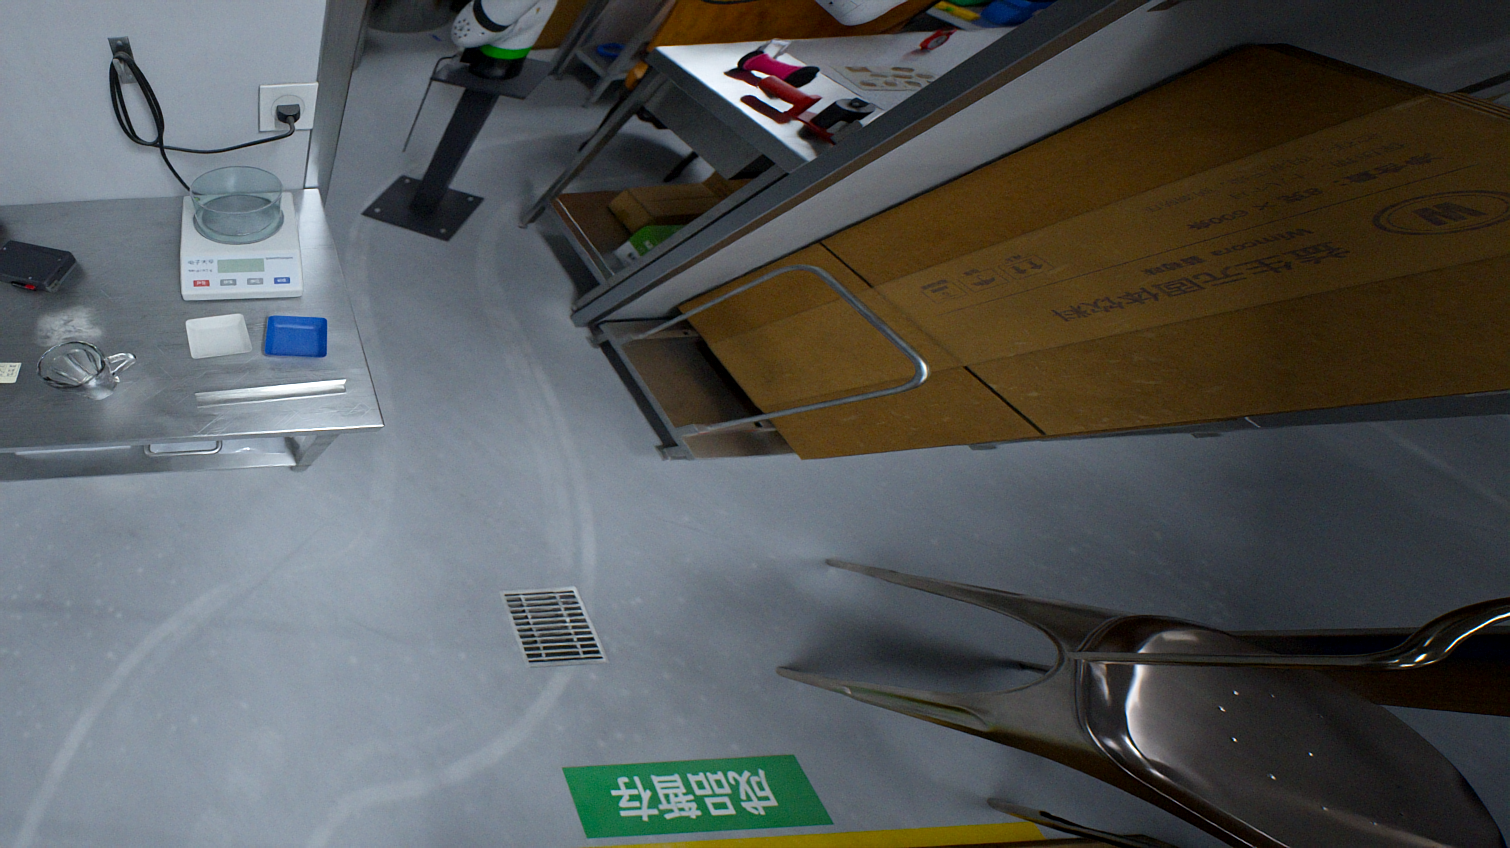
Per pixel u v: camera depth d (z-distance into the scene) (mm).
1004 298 851
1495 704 607
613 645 1074
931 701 824
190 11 539
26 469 1172
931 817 900
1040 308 815
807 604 1109
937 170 890
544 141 2240
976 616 1085
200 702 1037
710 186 1639
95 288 713
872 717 987
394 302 1688
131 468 1165
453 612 1122
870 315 877
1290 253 627
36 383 617
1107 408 758
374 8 2914
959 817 899
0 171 762
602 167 2108
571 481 1295
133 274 727
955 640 1060
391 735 995
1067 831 817
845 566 1120
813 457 1126
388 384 1492
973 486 1254
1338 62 612
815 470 1291
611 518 1235
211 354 634
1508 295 523
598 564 1172
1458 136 541
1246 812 610
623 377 1480
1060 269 795
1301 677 686
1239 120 655
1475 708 617
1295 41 658
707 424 1212
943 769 938
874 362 1019
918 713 840
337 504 1278
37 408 595
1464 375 542
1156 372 718
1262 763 634
